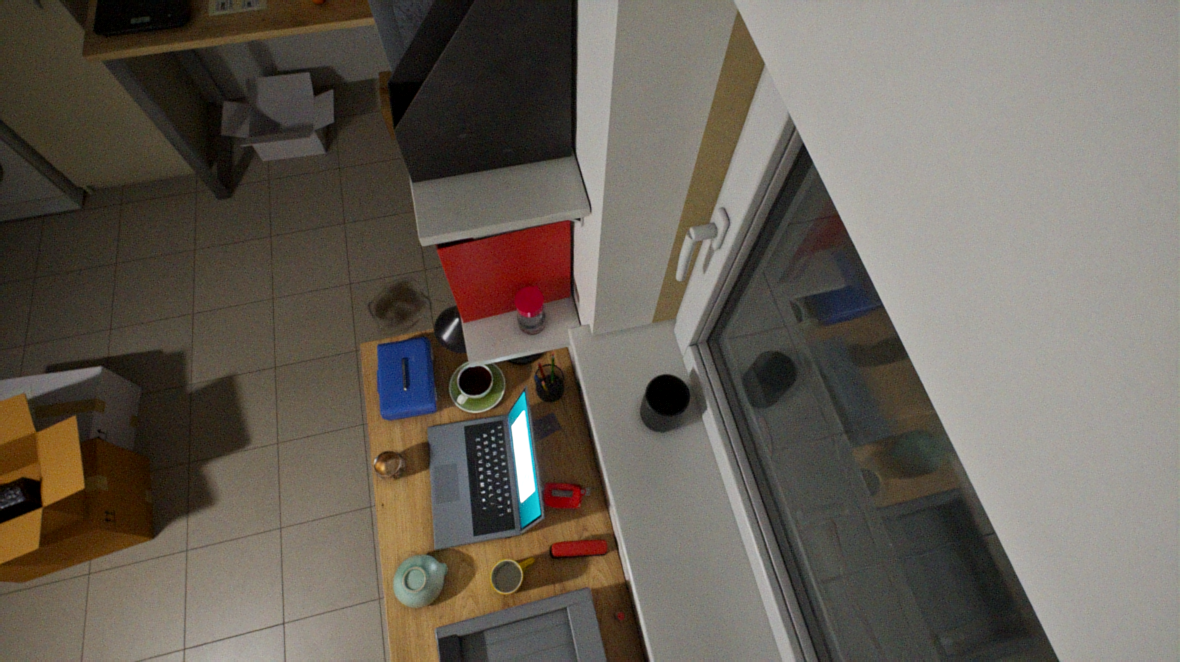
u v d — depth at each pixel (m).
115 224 2.866
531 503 1.529
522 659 1.355
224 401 2.531
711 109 0.744
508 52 0.786
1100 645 0.194
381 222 2.928
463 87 0.818
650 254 1.024
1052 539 0.205
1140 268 0.159
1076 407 0.185
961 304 0.223
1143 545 0.173
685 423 1.194
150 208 2.910
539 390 1.815
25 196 2.735
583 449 1.749
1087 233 0.171
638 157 0.791
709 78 0.698
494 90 0.835
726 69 0.692
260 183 2.995
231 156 3.057
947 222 0.222
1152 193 0.152
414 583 1.521
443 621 1.550
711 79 0.700
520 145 0.942
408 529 1.640
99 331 2.638
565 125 0.927
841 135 0.275
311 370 2.602
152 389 2.540
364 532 2.337
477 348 1.383
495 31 0.754
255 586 2.244
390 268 2.825
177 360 2.597
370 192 2.999
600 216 0.899
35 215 2.846
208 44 2.204
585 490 1.694
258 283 2.765
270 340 2.652
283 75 3.006
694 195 0.900
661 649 1.027
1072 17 0.163
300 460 2.442
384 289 2.777
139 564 2.260
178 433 2.468
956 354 0.231
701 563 1.087
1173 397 0.157
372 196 2.989
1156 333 0.158
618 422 1.190
